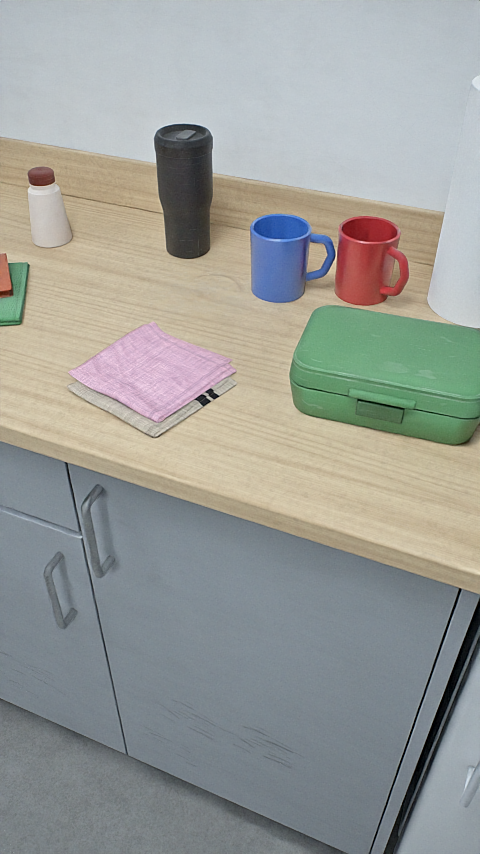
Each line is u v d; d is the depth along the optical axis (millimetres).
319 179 1070
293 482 719
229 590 850
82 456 761
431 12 883
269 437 770
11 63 1155
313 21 942
